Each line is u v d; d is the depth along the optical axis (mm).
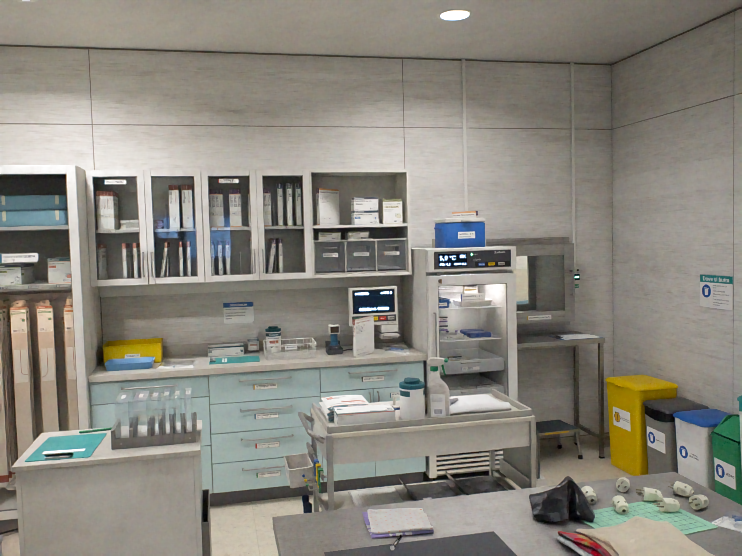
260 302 5012
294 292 5063
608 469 4966
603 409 5192
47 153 4654
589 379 5623
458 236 4741
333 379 4544
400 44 4807
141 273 4461
